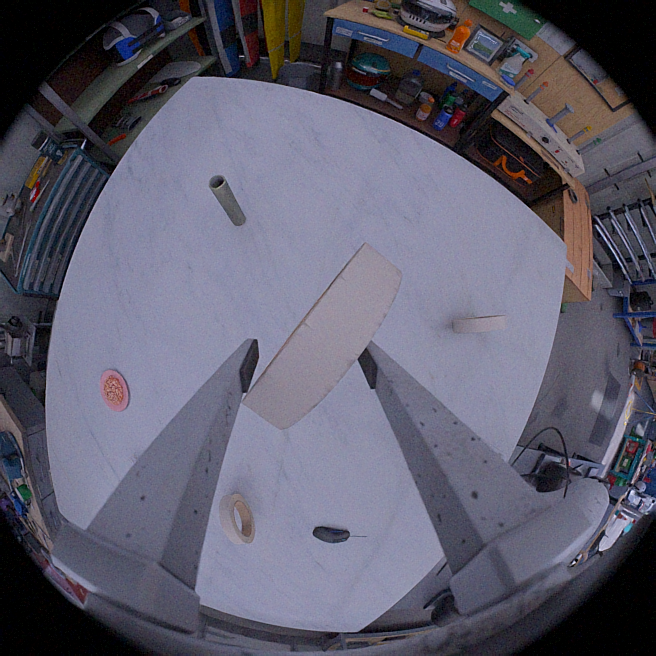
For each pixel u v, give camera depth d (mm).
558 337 1561
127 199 436
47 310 983
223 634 1062
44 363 1030
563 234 1077
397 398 74
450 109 1009
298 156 474
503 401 520
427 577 995
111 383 422
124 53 363
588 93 398
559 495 220
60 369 415
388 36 598
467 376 508
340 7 526
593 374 1638
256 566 464
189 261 455
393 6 542
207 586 447
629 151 485
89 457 422
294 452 475
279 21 667
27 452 414
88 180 620
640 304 1277
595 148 776
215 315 461
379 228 489
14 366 710
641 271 1131
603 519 1968
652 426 2059
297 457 475
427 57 650
